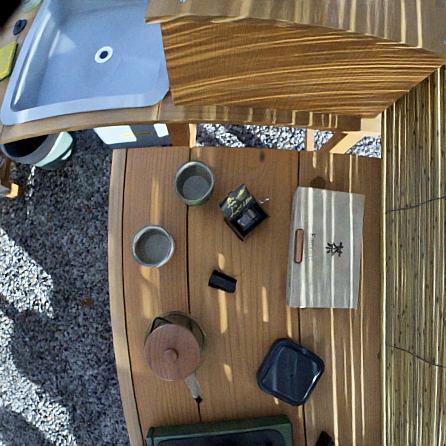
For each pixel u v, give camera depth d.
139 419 0.623
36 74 0.462
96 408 1.147
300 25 0.380
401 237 0.719
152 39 0.620
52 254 1.016
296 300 0.667
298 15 0.371
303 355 0.714
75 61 0.537
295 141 1.376
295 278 0.661
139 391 0.614
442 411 0.623
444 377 0.615
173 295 0.628
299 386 0.716
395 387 0.777
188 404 0.660
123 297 0.586
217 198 0.642
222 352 0.681
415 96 0.636
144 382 0.618
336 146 0.929
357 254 0.707
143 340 0.611
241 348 0.697
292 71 0.529
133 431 0.613
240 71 0.506
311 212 0.658
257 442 0.661
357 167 0.754
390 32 0.426
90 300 1.106
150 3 0.286
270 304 0.713
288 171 0.694
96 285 1.114
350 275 0.706
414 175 0.661
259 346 0.712
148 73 0.637
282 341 0.700
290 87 0.588
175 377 0.545
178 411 0.652
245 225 0.653
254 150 0.659
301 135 1.385
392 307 0.771
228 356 0.687
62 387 1.075
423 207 0.641
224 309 0.674
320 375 0.741
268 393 0.698
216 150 0.627
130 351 0.601
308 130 1.243
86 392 1.126
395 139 0.715
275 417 0.712
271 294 0.711
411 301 0.700
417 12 0.438
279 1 0.357
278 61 0.491
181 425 0.639
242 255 0.678
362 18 0.407
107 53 0.574
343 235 0.690
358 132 0.772
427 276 0.640
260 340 0.712
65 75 0.534
